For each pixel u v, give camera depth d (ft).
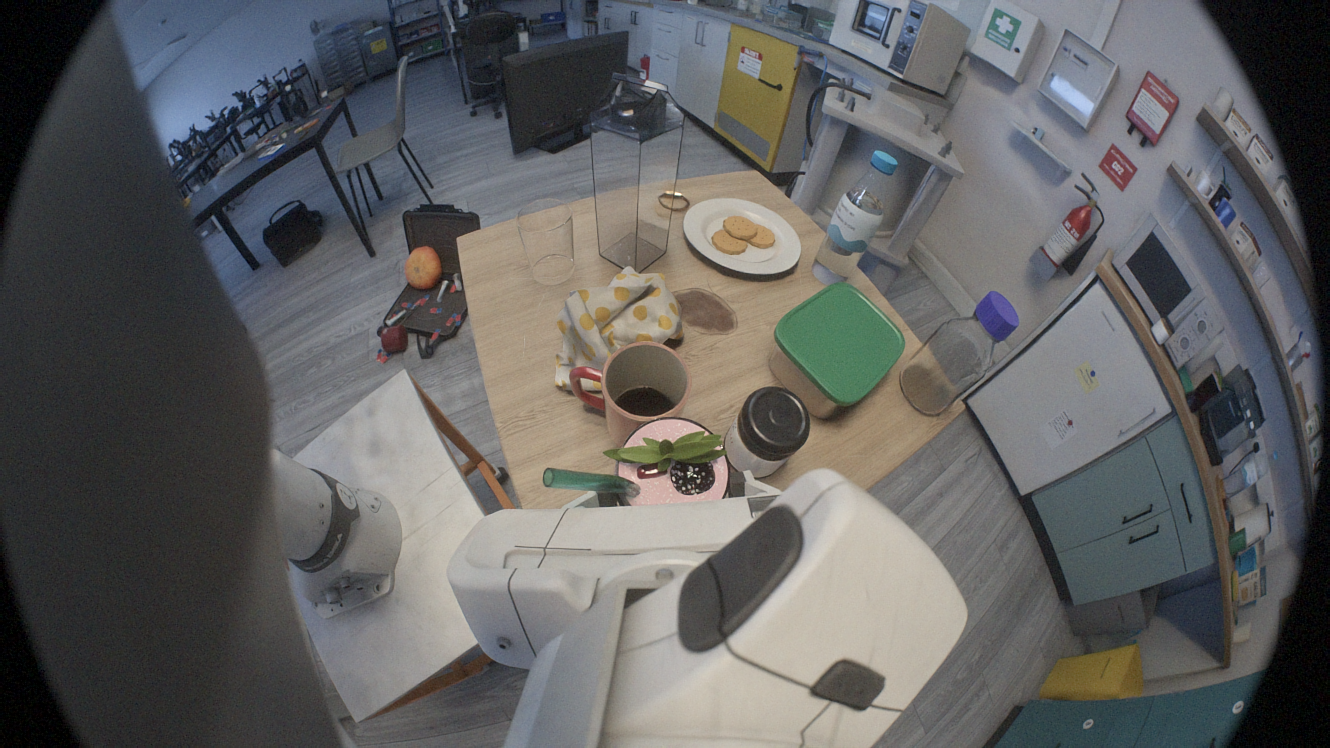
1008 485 3.796
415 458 1.632
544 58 5.032
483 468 2.962
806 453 1.305
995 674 2.560
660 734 0.167
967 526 3.528
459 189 6.036
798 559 0.189
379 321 4.456
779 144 5.649
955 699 2.497
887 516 0.196
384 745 2.076
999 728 2.138
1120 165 1.639
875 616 0.182
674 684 0.175
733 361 1.475
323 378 3.968
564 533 0.547
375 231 5.452
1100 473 2.263
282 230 4.499
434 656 1.210
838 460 1.297
